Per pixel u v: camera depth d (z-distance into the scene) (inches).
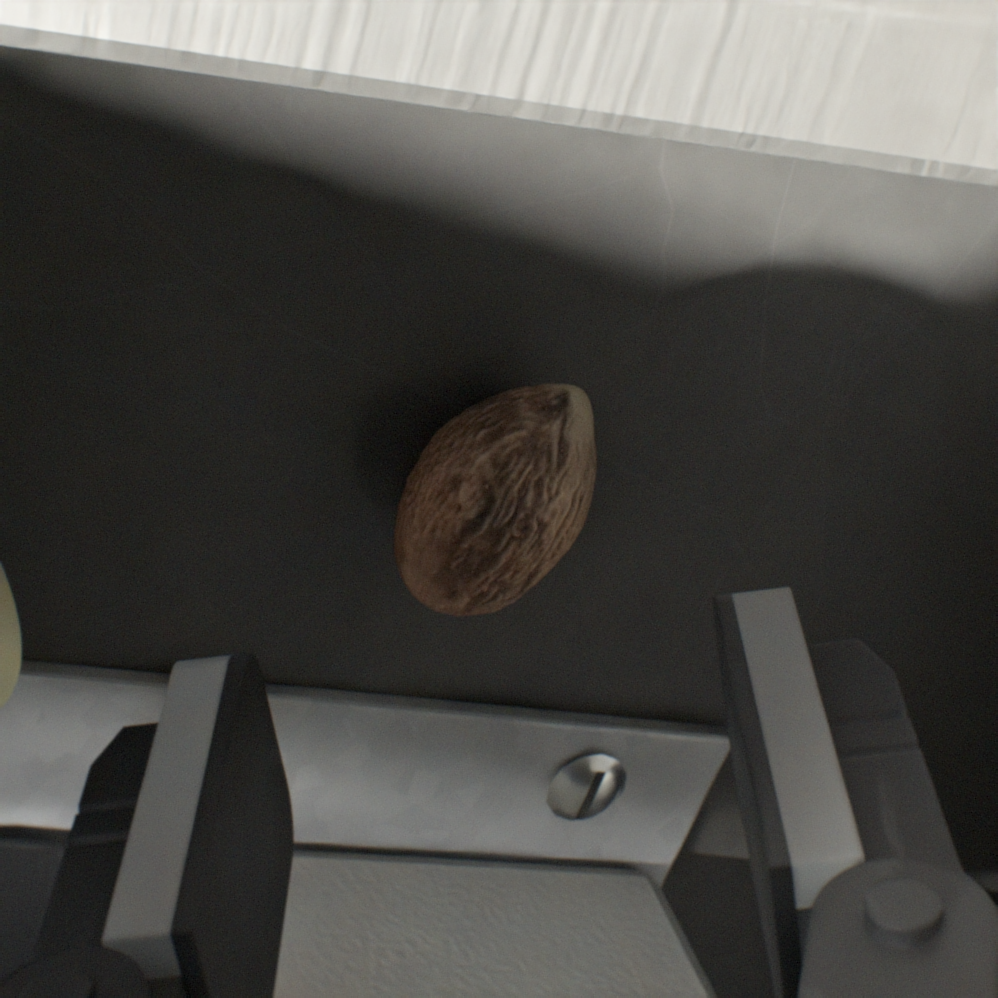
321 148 7.42
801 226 8.27
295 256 7.62
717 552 9.04
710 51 5.34
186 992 5.32
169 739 6.07
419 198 7.66
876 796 5.51
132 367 7.64
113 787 6.14
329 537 8.33
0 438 7.62
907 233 8.46
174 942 5.25
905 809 5.44
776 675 5.87
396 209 7.65
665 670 9.31
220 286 7.58
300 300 7.72
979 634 9.84
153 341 7.62
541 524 7.72
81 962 5.12
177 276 7.51
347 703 8.68
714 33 5.31
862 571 9.38
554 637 8.99
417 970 8.45
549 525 7.73
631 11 5.21
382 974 8.35
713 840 10.00
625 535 8.82
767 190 8.13
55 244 7.29
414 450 8.24
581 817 9.32
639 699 9.35
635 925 9.25
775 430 8.78
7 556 7.90
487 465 7.66
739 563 9.11
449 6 5.04
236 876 5.85
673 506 8.82
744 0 5.29
